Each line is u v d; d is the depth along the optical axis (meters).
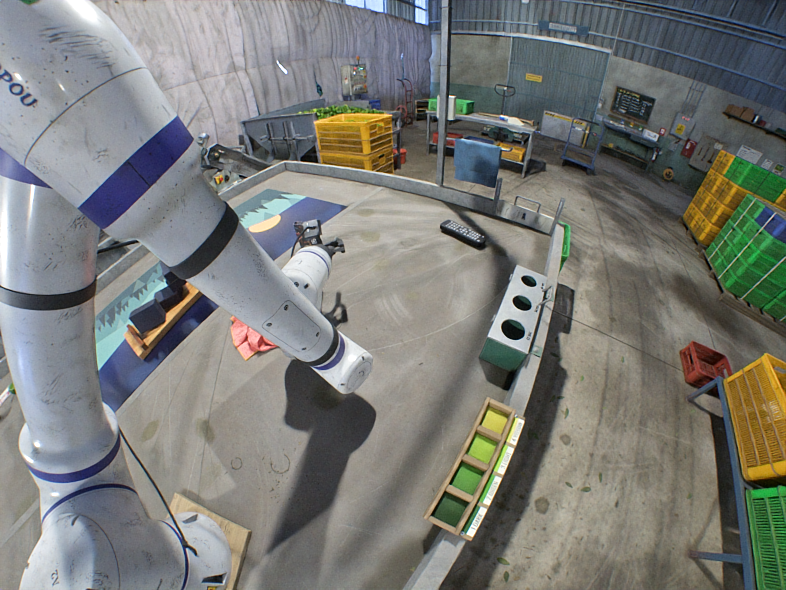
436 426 0.551
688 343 1.343
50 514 0.142
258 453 0.502
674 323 1.488
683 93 3.036
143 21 1.295
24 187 0.099
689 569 0.488
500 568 0.715
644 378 1.228
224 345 0.708
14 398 0.473
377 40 4.192
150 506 0.370
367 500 0.444
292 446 0.520
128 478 0.272
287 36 2.711
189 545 0.264
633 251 2.148
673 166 4.175
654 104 3.611
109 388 0.569
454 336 0.715
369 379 0.637
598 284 1.819
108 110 0.082
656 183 4.056
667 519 0.669
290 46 2.877
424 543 0.379
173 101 2.062
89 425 0.213
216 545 0.314
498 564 0.728
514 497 0.927
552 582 0.630
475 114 3.231
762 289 1.261
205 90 2.338
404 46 4.917
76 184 0.089
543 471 0.989
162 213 0.148
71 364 0.181
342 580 0.327
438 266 0.913
